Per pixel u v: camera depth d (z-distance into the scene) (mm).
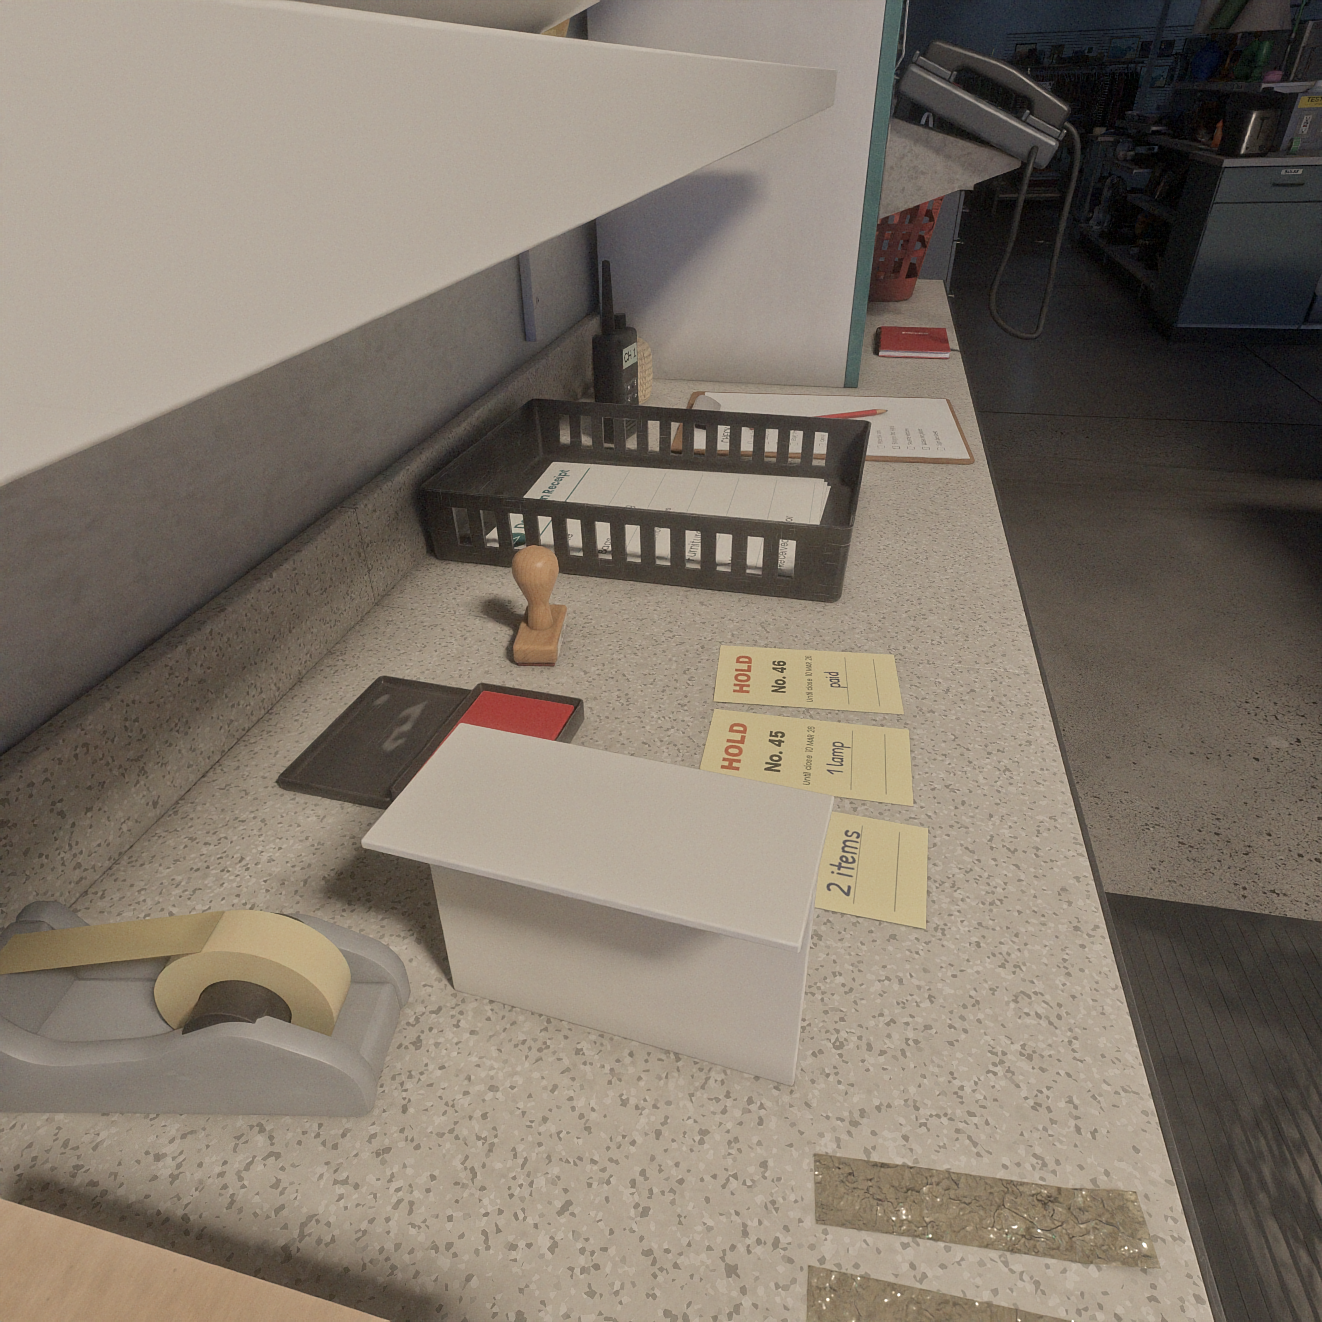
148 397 73
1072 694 2146
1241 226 4565
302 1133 343
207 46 76
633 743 541
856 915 427
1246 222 4552
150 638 492
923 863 455
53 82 63
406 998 383
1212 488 3203
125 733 458
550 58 151
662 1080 358
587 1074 360
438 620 669
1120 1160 332
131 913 434
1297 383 4253
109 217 68
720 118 309
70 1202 324
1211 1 5824
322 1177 329
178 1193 326
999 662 613
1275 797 1836
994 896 437
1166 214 5698
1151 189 6474
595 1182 326
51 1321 180
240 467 549
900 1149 335
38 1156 338
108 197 68
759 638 643
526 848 299
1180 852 1707
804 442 875
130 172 70
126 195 70
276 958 328
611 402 969
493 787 325
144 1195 325
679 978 342
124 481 464
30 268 62
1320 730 2022
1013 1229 312
